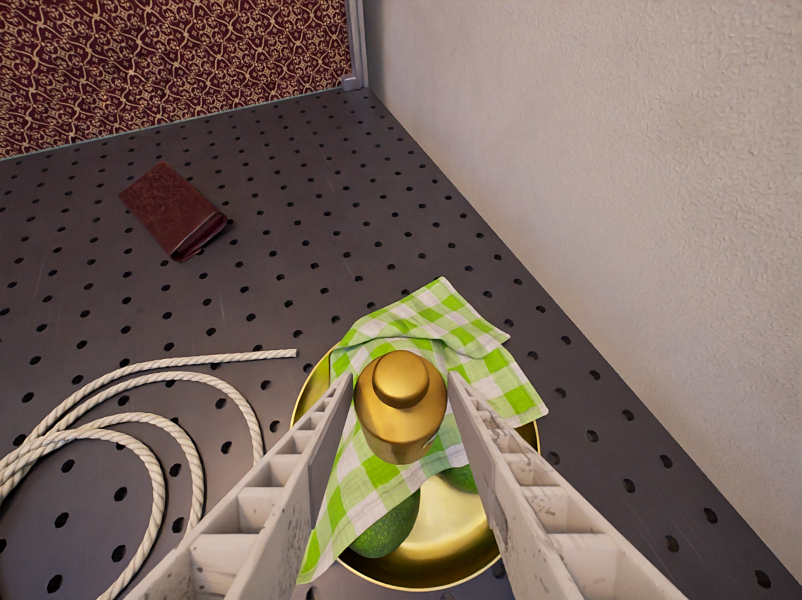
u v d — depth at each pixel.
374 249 0.476
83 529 0.289
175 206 0.479
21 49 0.518
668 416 0.427
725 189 0.284
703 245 0.316
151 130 0.668
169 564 0.054
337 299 0.427
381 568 0.263
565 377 0.364
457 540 0.280
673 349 0.385
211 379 0.357
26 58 0.528
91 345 0.392
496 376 0.345
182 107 0.668
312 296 0.430
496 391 0.338
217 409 0.348
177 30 0.577
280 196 0.545
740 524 0.287
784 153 0.244
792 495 0.327
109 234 0.499
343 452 0.267
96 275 0.453
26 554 0.279
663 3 0.274
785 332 0.284
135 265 0.463
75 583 0.268
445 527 0.286
